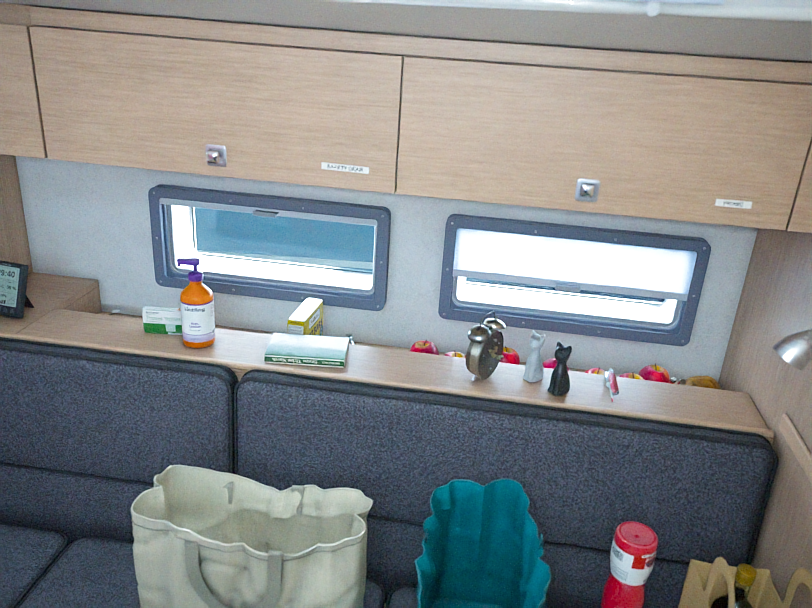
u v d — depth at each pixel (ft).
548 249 5.907
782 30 3.532
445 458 5.065
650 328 6.090
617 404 5.195
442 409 4.989
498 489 4.834
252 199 6.087
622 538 4.535
